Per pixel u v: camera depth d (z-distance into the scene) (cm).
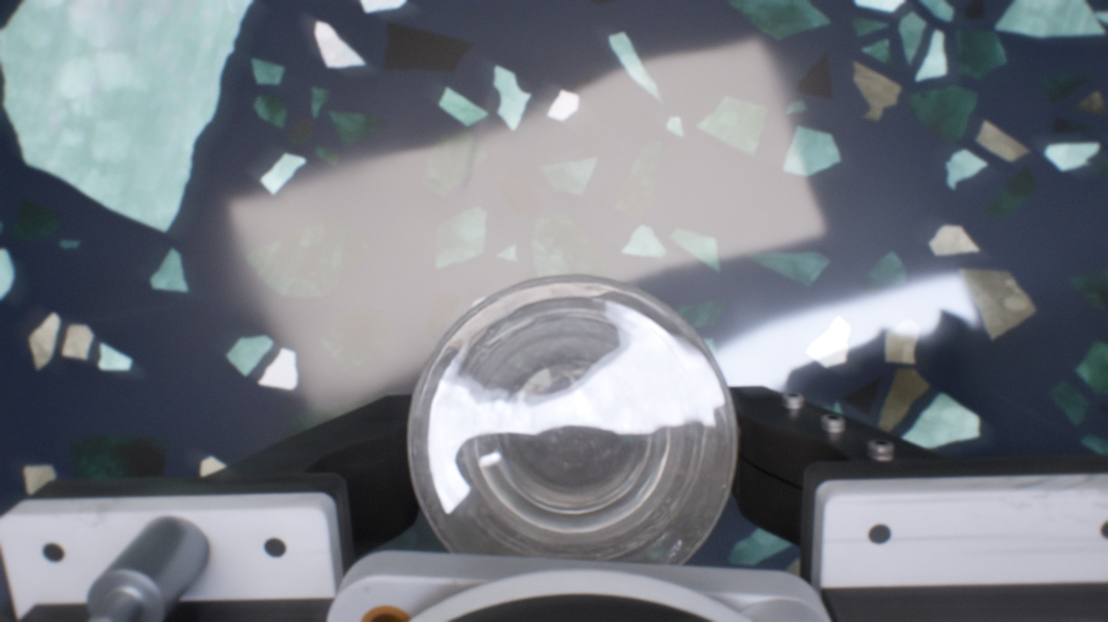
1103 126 26.3
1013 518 10.6
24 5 27.3
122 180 26.9
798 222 26.3
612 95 26.7
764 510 16.1
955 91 26.4
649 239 26.4
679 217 26.4
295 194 26.8
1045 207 26.2
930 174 26.3
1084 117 26.3
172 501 11.0
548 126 26.7
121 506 10.9
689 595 8.2
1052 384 25.9
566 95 26.7
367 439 15.6
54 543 10.9
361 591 9.0
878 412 26.0
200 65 27.1
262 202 26.8
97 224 26.9
